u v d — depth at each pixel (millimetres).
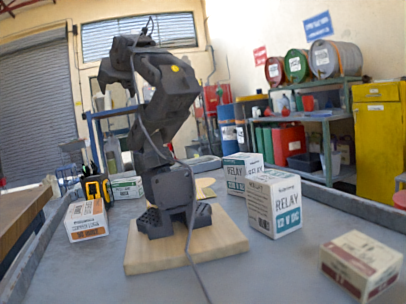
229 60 5070
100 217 389
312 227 324
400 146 1566
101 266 299
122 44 358
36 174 5166
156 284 255
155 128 349
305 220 349
